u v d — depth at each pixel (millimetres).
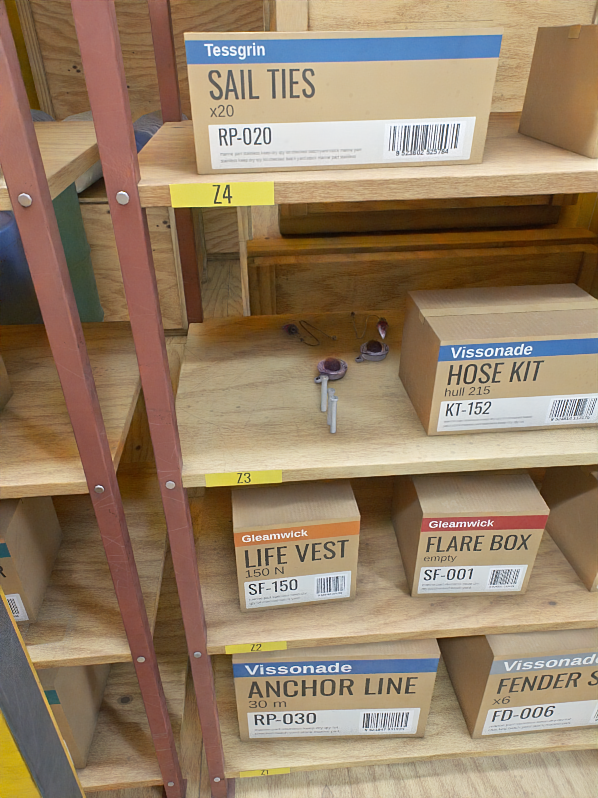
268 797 1193
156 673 967
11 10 3464
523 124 772
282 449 781
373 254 1505
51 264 577
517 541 938
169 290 2833
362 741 1187
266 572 936
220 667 1326
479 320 773
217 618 973
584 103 630
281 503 921
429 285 1522
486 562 962
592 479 975
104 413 861
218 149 571
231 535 1133
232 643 933
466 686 1195
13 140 516
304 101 558
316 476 756
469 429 803
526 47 1364
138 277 591
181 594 852
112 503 749
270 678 1074
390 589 1019
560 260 1514
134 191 546
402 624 959
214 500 1219
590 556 999
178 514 768
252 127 565
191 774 1231
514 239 1536
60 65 3328
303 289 1501
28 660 402
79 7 469
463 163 607
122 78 507
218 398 893
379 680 1085
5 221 1750
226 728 1212
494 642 1064
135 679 1306
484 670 1091
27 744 389
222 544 1113
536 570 1053
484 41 550
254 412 859
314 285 1498
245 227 2554
